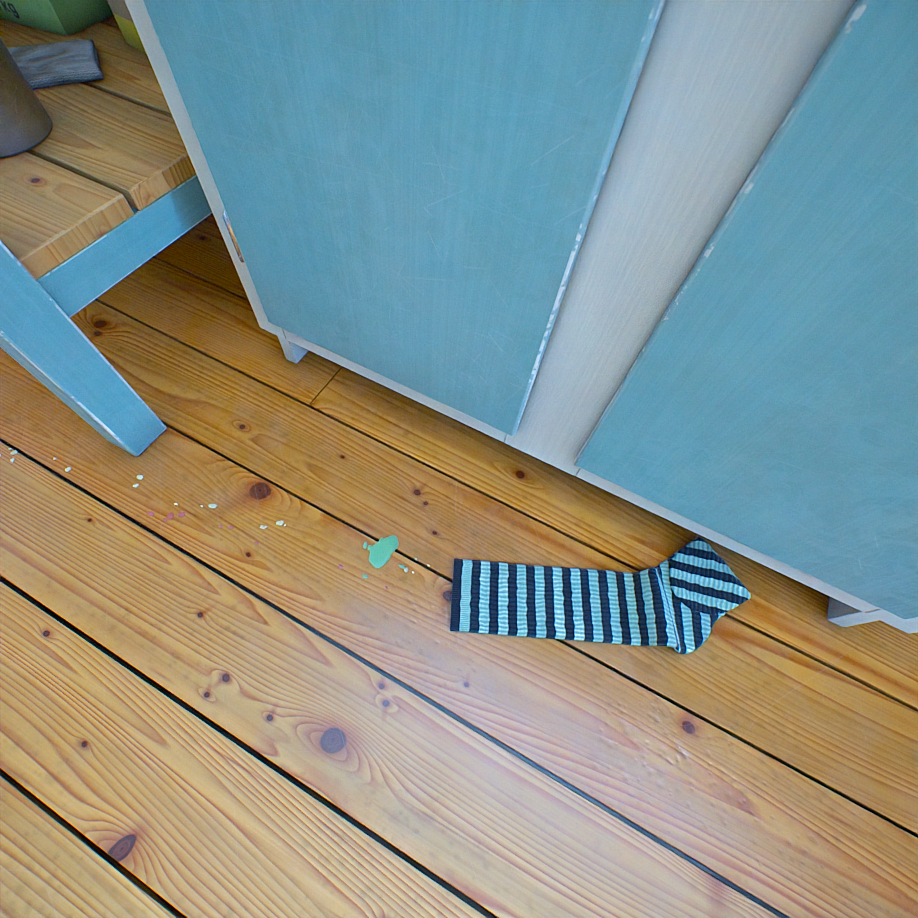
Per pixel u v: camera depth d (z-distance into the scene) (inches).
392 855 14.97
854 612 18.25
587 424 15.91
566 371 14.43
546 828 15.53
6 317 14.33
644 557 20.39
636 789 16.20
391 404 23.66
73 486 20.56
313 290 16.85
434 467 22.05
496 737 16.73
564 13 7.61
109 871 14.41
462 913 14.38
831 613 19.38
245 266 18.41
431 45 8.90
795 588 20.07
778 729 17.36
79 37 21.55
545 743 16.73
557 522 20.97
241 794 15.53
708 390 12.01
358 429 22.85
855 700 18.00
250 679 17.21
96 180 16.68
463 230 11.80
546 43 8.03
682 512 16.59
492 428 18.97
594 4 7.36
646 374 12.57
